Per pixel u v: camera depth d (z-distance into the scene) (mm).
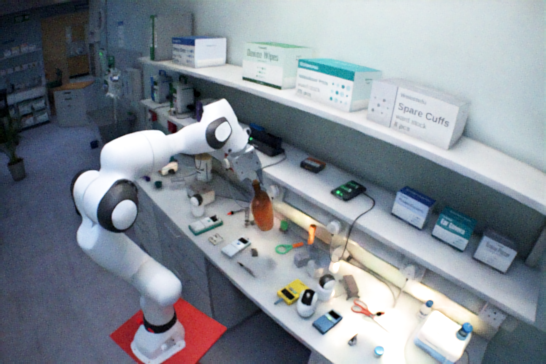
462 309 1096
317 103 1051
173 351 951
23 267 2097
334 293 1278
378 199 1162
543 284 824
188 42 1509
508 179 666
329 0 1122
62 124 5087
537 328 859
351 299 1251
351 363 977
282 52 1110
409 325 1128
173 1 1924
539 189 636
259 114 1654
